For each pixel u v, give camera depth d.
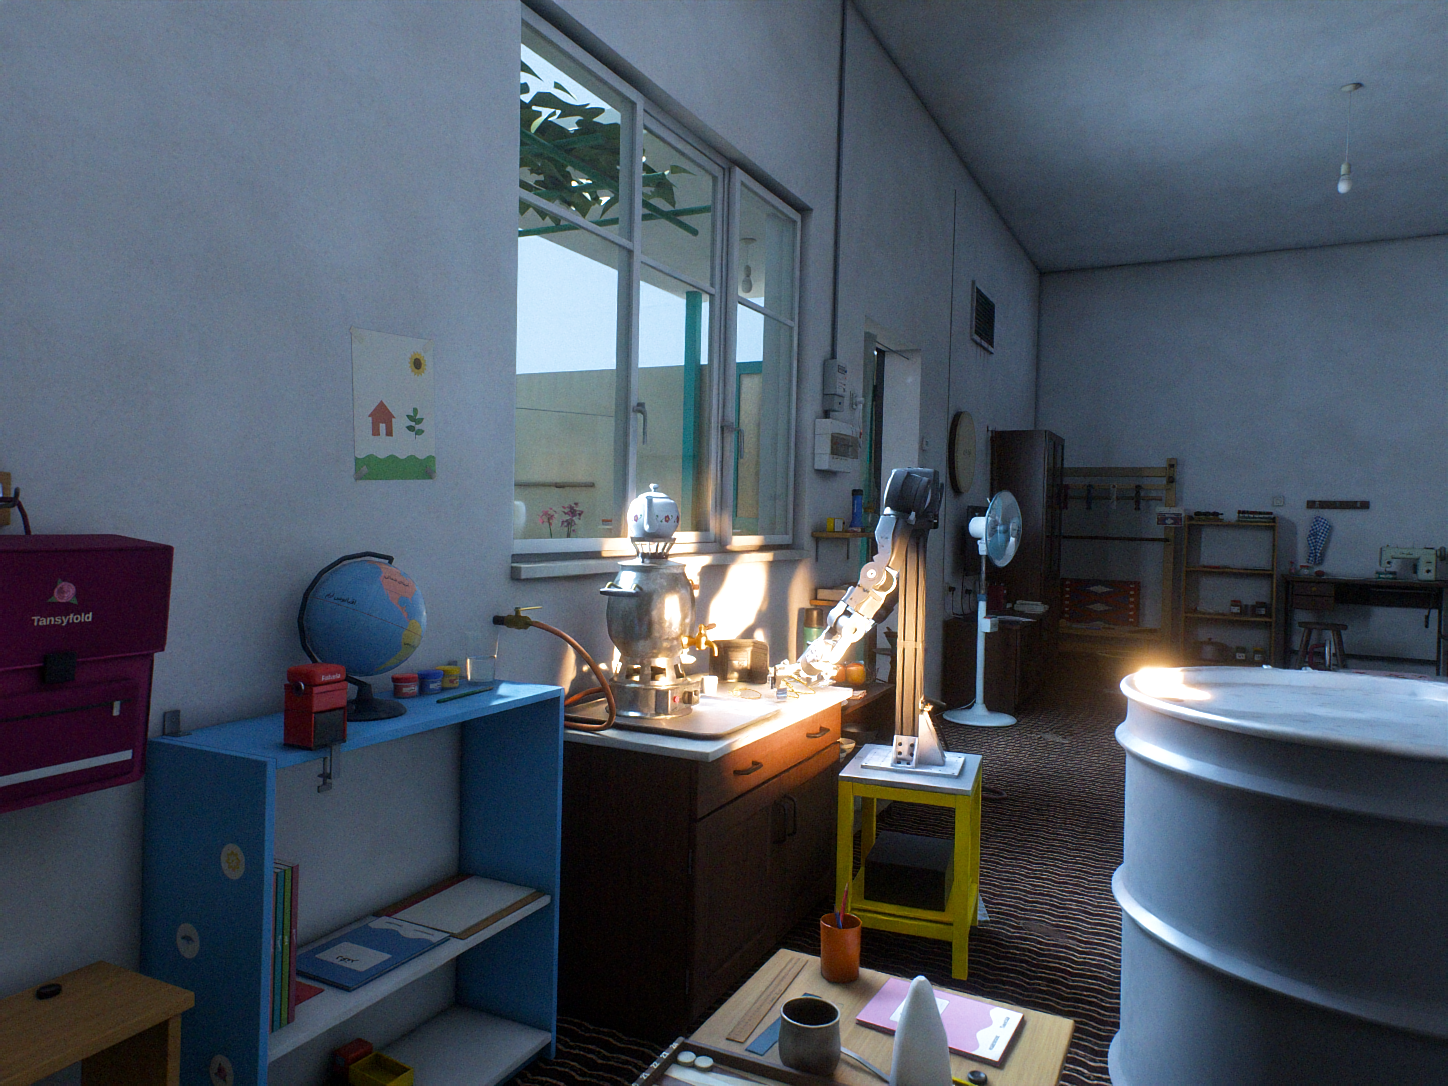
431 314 2.004
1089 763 4.597
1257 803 1.229
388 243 1.898
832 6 3.935
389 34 1.888
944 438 5.768
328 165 1.769
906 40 4.454
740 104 3.232
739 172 3.334
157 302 1.497
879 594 2.407
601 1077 1.952
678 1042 1.470
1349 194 6.412
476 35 2.102
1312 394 7.609
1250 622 7.805
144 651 1.334
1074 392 8.374
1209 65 4.658
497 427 2.196
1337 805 1.160
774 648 3.626
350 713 1.647
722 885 2.170
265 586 1.677
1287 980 1.204
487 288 2.153
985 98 5.040
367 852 1.885
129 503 1.467
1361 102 5.048
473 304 2.115
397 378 1.926
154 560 1.330
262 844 1.386
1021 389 7.915
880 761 2.548
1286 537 7.692
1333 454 7.552
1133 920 1.405
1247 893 1.243
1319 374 7.589
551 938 2.005
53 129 1.364
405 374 1.944
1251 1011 1.240
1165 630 7.893
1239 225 7.083
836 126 4.021
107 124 1.427
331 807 1.804
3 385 1.317
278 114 1.675
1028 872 3.145
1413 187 6.275
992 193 6.475
